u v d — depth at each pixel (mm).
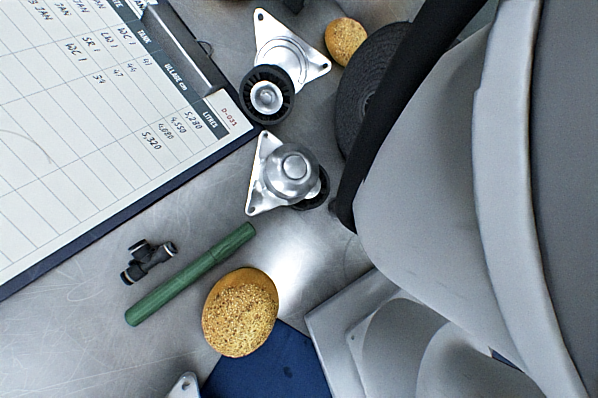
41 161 171
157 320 189
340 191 55
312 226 265
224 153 232
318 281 256
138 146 199
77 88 188
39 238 163
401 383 196
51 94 180
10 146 165
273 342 223
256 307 190
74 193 176
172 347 190
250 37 272
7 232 157
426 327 213
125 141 196
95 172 183
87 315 171
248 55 267
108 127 192
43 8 187
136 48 212
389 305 263
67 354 163
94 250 179
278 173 181
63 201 172
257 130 251
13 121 168
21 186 164
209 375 197
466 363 188
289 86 217
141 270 179
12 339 154
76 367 164
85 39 196
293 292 242
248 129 246
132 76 206
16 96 171
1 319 153
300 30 307
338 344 241
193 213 214
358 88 250
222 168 232
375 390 226
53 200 170
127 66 206
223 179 231
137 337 181
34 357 156
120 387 172
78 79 189
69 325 166
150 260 184
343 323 247
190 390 162
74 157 179
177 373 188
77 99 186
